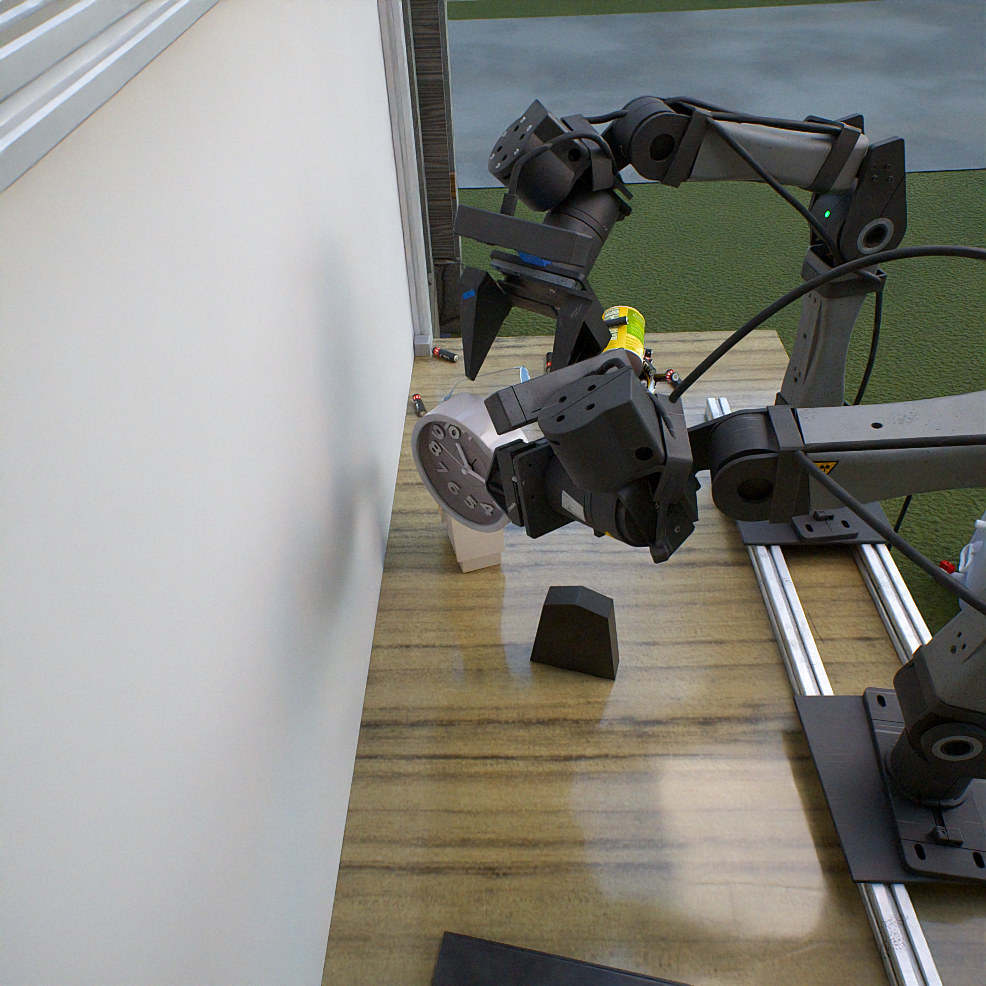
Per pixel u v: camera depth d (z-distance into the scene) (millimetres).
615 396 546
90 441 342
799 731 885
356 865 793
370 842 809
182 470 435
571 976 707
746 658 958
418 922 752
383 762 872
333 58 842
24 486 297
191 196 457
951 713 686
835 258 847
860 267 525
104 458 354
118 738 362
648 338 1492
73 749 326
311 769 693
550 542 1109
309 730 688
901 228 834
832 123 777
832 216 847
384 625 1011
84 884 334
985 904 753
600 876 778
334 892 772
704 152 750
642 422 544
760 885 768
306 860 673
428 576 1070
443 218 2825
